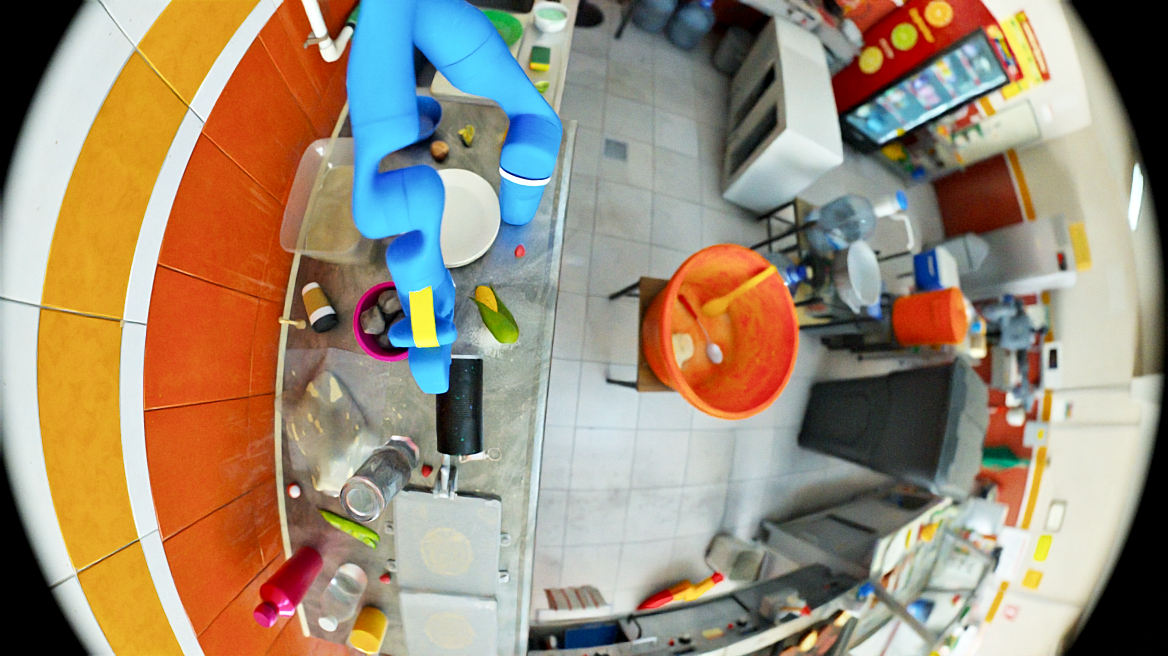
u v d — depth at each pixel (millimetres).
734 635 937
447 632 668
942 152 2578
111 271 171
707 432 1901
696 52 2205
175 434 303
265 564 495
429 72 1048
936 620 1906
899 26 1317
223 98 304
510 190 664
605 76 1970
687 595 1712
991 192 2282
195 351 367
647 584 1737
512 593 743
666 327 1067
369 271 741
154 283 260
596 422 1756
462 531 715
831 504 2135
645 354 1377
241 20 252
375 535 676
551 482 1674
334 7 483
